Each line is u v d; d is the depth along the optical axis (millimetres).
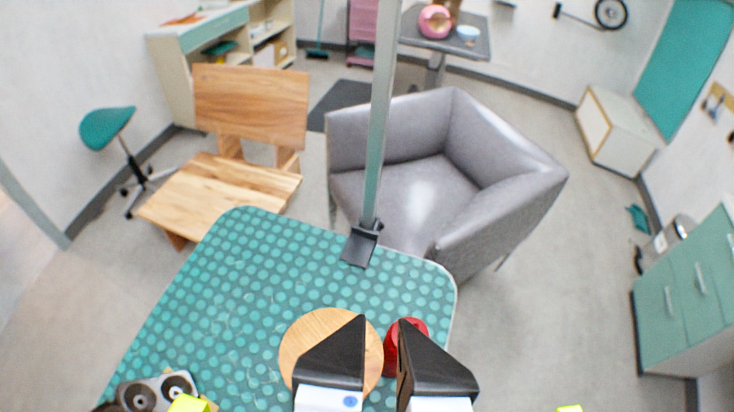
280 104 1348
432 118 1231
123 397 324
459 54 1382
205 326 504
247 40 2198
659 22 1651
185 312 517
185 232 1231
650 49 1883
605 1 1827
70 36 1064
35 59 916
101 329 1168
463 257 865
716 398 682
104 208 1679
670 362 866
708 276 758
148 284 1366
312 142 2144
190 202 1360
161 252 1498
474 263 991
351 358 112
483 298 1409
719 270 698
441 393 95
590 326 1280
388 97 404
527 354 1212
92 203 1595
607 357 1158
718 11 877
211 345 482
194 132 2221
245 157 2022
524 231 1090
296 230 656
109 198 1732
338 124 1116
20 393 822
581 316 1322
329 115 1097
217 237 634
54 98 1122
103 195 1674
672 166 1592
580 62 2378
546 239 1655
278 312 534
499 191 901
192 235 1223
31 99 981
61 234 1387
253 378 452
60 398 888
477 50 1389
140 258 1461
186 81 1770
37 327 1086
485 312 1360
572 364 1158
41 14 832
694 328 756
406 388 105
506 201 843
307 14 3079
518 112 2637
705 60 1136
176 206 1336
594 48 2204
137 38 1521
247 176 1514
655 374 1046
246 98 1379
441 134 1284
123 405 314
